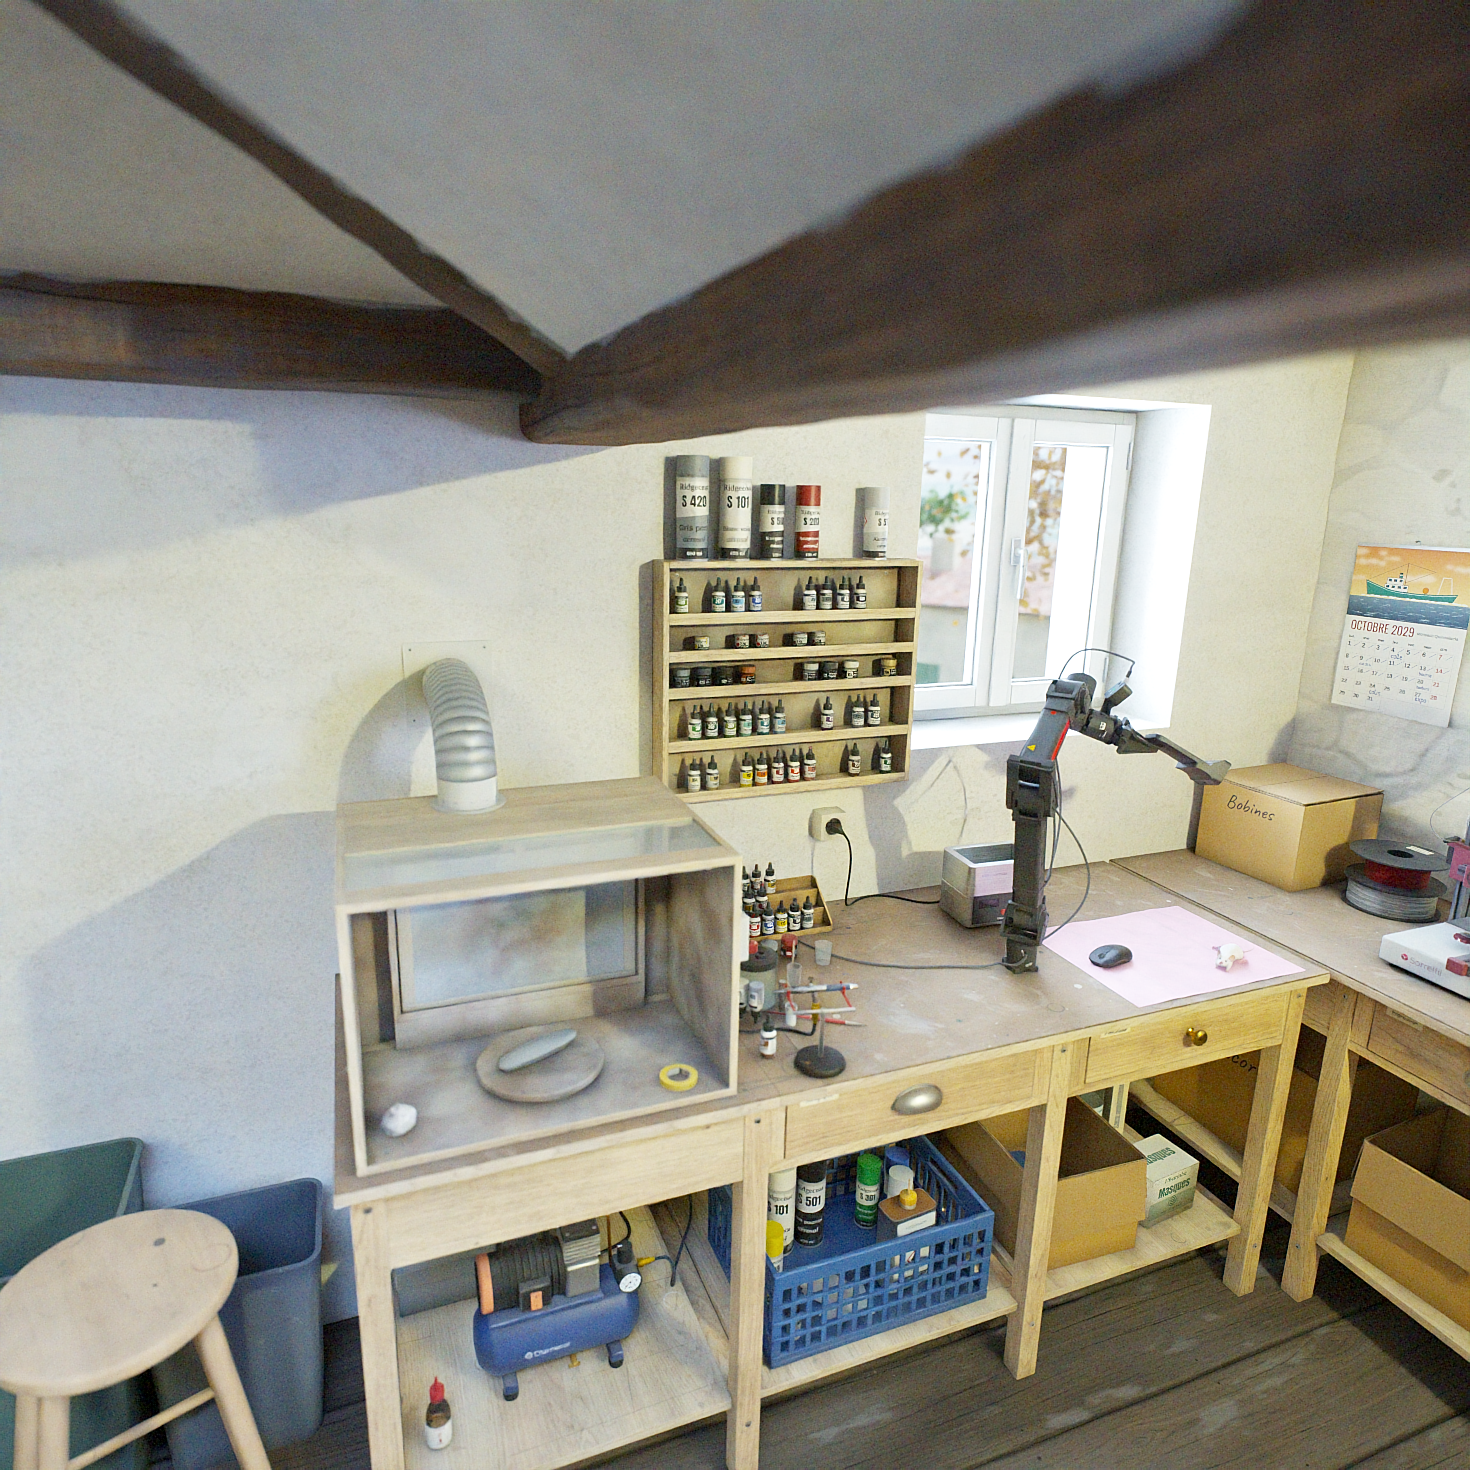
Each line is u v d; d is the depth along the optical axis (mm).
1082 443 2492
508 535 1812
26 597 1560
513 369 1551
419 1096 1487
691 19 495
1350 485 2499
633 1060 1592
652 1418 1670
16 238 1224
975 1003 1819
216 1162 1881
